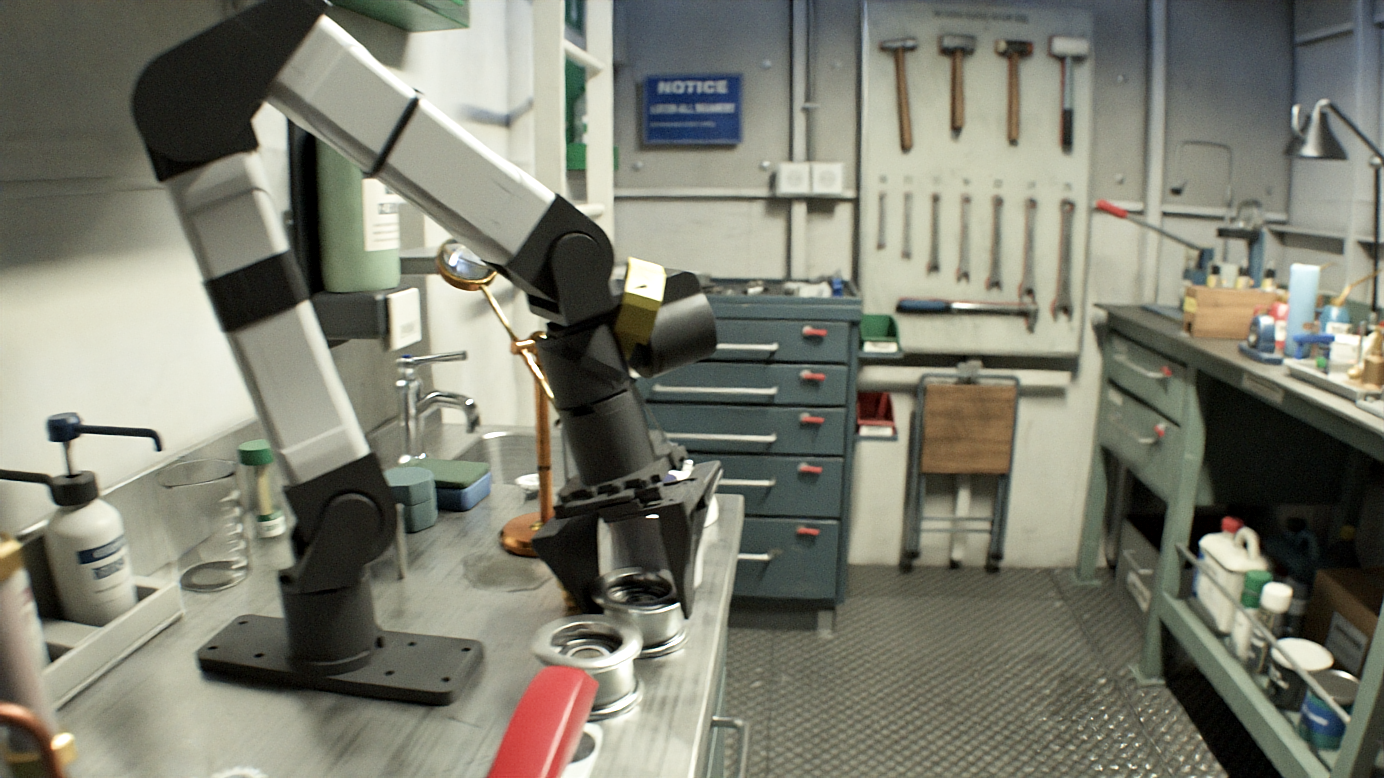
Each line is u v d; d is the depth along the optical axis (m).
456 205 0.524
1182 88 2.387
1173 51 2.365
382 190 0.944
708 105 2.538
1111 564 2.787
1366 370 1.341
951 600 2.603
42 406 0.575
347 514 0.513
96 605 0.545
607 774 0.463
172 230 0.725
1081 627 2.403
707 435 2.254
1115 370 2.433
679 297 0.618
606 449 0.596
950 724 1.964
